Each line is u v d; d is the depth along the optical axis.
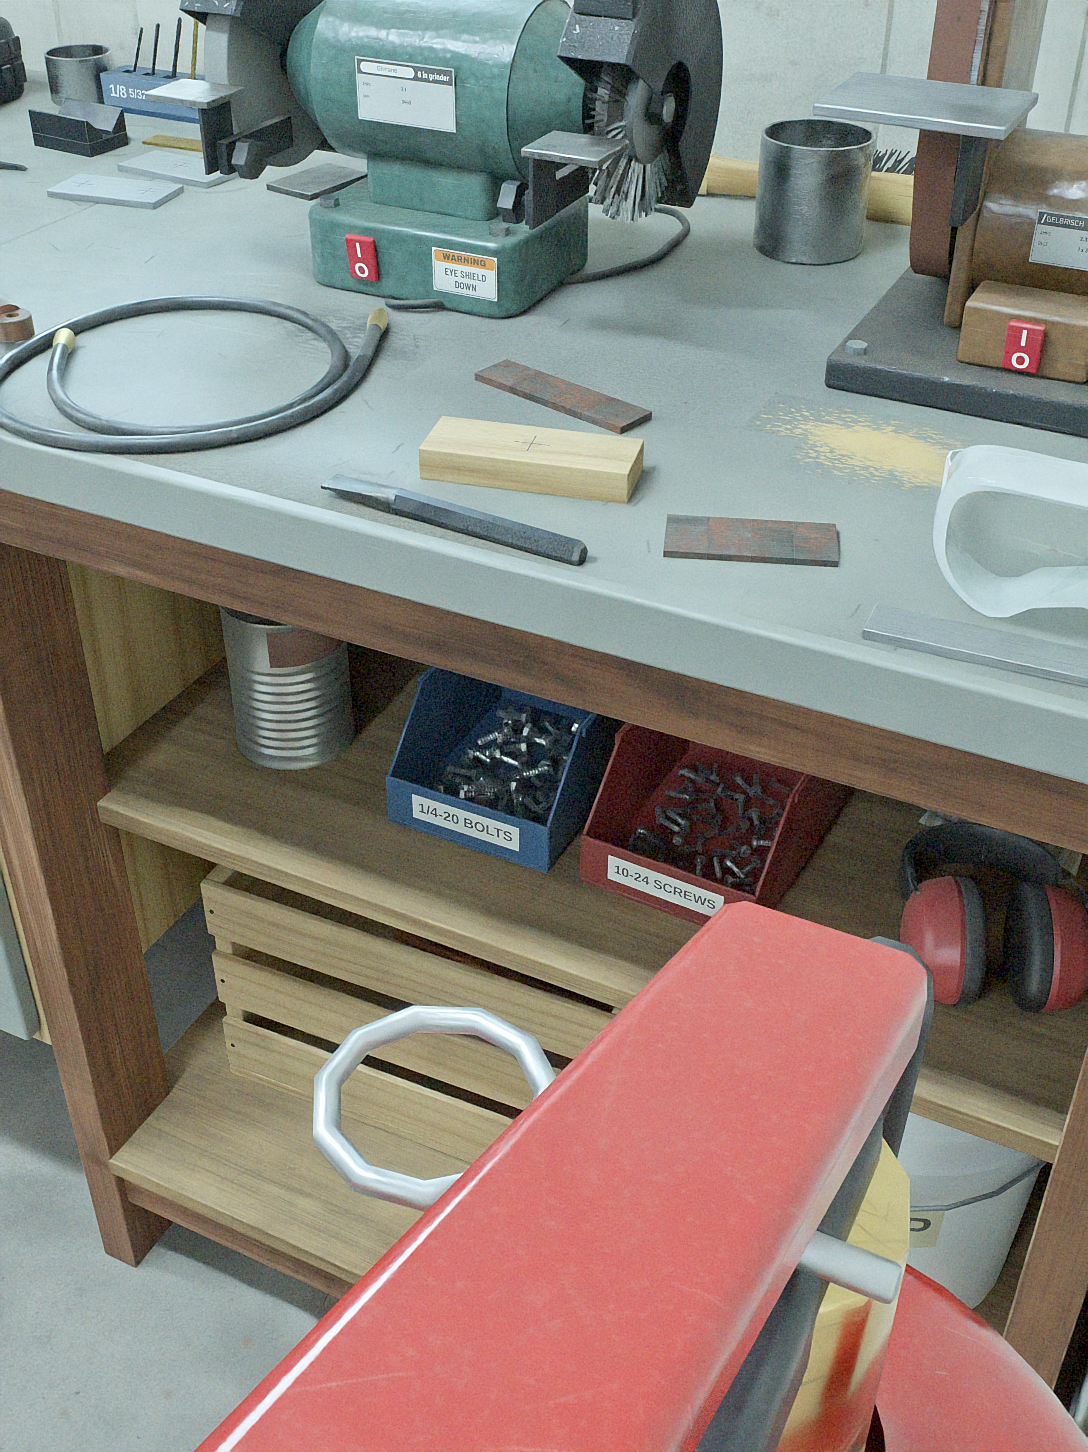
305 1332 1.459
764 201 1.180
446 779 1.275
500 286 1.078
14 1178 1.599
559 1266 0.108
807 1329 0.155
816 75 1.305
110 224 1.254
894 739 0.800
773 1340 0.152
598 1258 0.109
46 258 1.189
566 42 0.966
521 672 0.890
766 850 1.213
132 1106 1.431
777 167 1.157
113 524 0.978
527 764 1.289
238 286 1.143
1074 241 0.961
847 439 0.940
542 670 0.882
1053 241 0.966
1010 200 0.971
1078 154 0.964
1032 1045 1.057
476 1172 0.117
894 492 0.886
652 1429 0.095
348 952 1.330
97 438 0.916
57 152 1.414
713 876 1.188
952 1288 1.254
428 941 1.614
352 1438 0.090
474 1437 0.092
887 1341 0.172
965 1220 1.193
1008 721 0.730
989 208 0.977
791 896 1.177
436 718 1.269
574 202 1.134
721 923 0.164
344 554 0.863
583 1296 0.105
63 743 1.205
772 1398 0.148
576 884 1.186
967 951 1.033
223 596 0.968
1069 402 0.936
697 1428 0.101
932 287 1.087
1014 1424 0.219
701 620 0.779
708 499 0.878
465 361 1.034
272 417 0.939
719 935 0.161
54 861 1.234
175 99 1.058
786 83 1.319
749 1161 0.123
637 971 1.112
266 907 1.345
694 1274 0.109
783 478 0.899
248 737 1.297
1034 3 0.961
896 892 1.181
